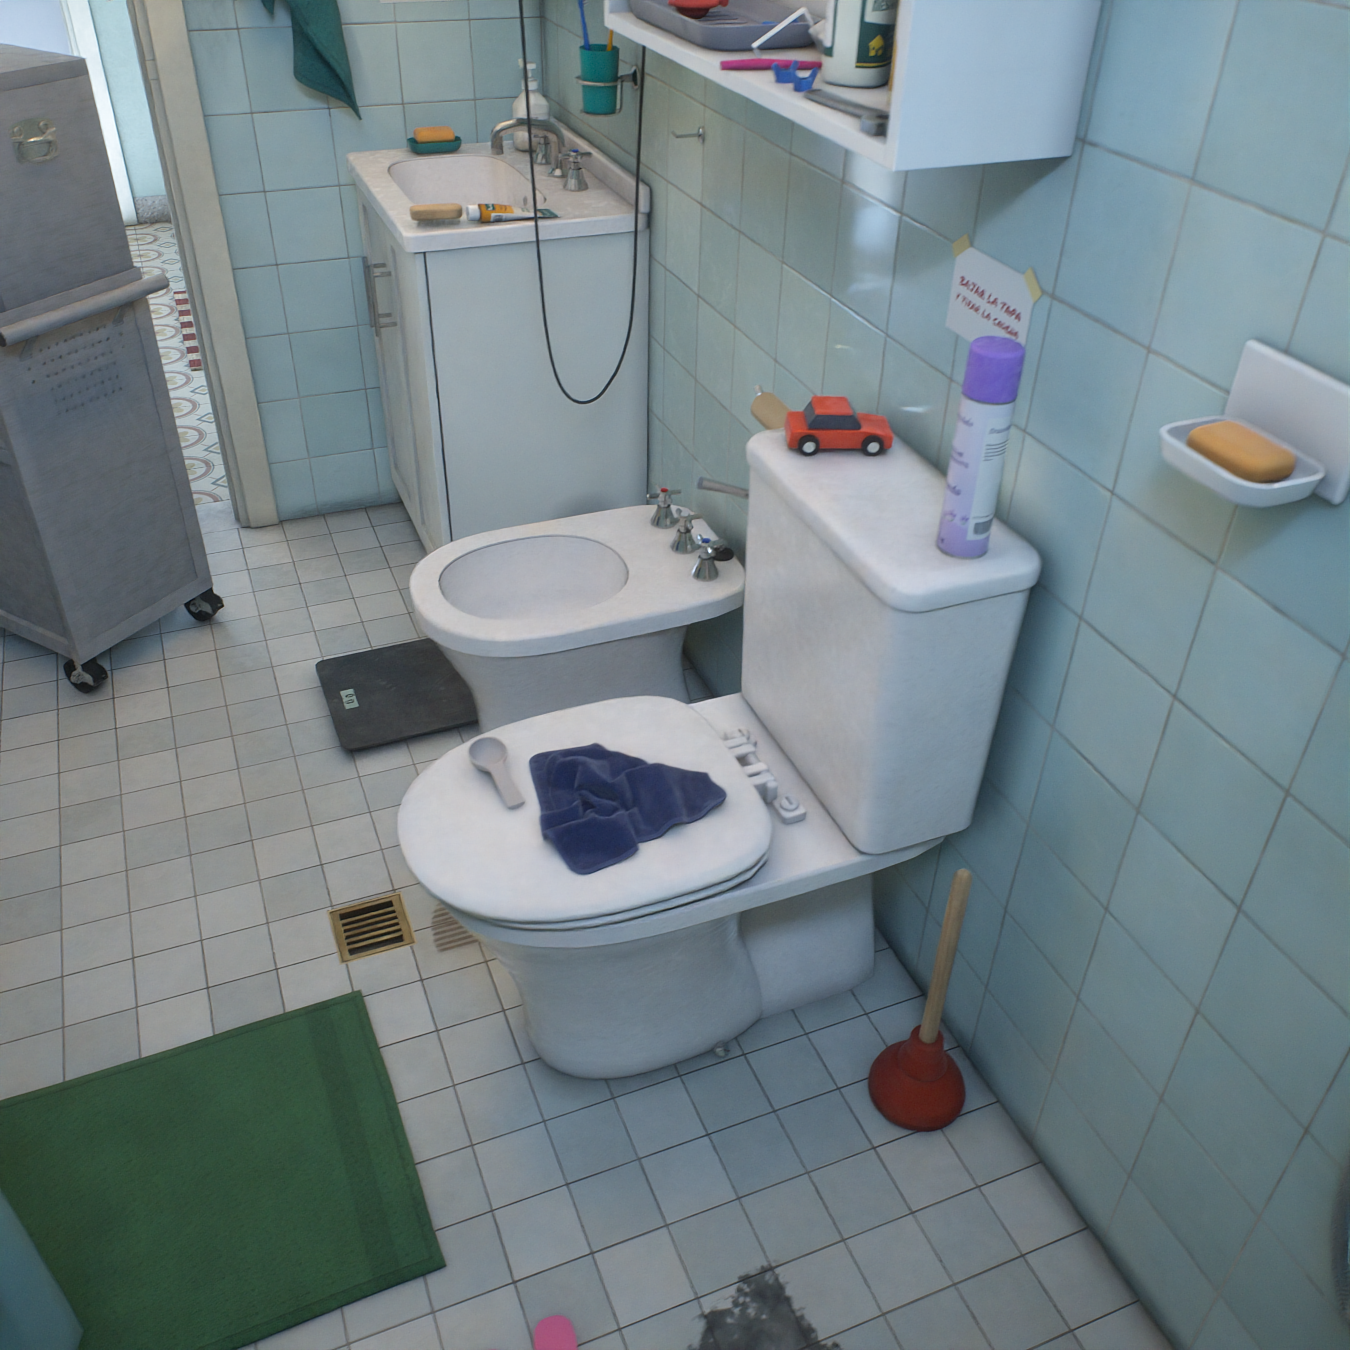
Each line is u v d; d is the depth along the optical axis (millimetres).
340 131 2581
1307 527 1050
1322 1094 1169
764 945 1798
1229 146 1044
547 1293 1512
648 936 1489
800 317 1817
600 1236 1572
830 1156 1670
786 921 1795
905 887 1880
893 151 1150
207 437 3363
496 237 2182
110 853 2093
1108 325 1223
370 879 2060
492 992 1878
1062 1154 1620
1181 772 1258
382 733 2329
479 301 2243
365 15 2481
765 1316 1496
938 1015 1645
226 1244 1547
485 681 2061
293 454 2927
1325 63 946
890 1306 1509
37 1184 1605
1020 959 1617
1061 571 1372
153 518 2428
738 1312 1499
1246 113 1022
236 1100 1712
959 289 1438
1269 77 994
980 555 1362
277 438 2891
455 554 2159
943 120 1148
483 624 1987
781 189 1790
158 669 2513
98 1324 1464
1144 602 1257
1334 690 1059
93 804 2189
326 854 2104
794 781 1676
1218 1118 1315
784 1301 1511
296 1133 1674
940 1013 1646
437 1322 1481
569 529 2239
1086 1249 1574
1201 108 1063
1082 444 1296
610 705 1725
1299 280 1007
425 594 2054
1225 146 1048
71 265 2118
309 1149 1655
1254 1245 1303
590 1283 1523
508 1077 1758
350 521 3015
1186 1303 1435
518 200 2501
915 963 1901
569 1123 1701
